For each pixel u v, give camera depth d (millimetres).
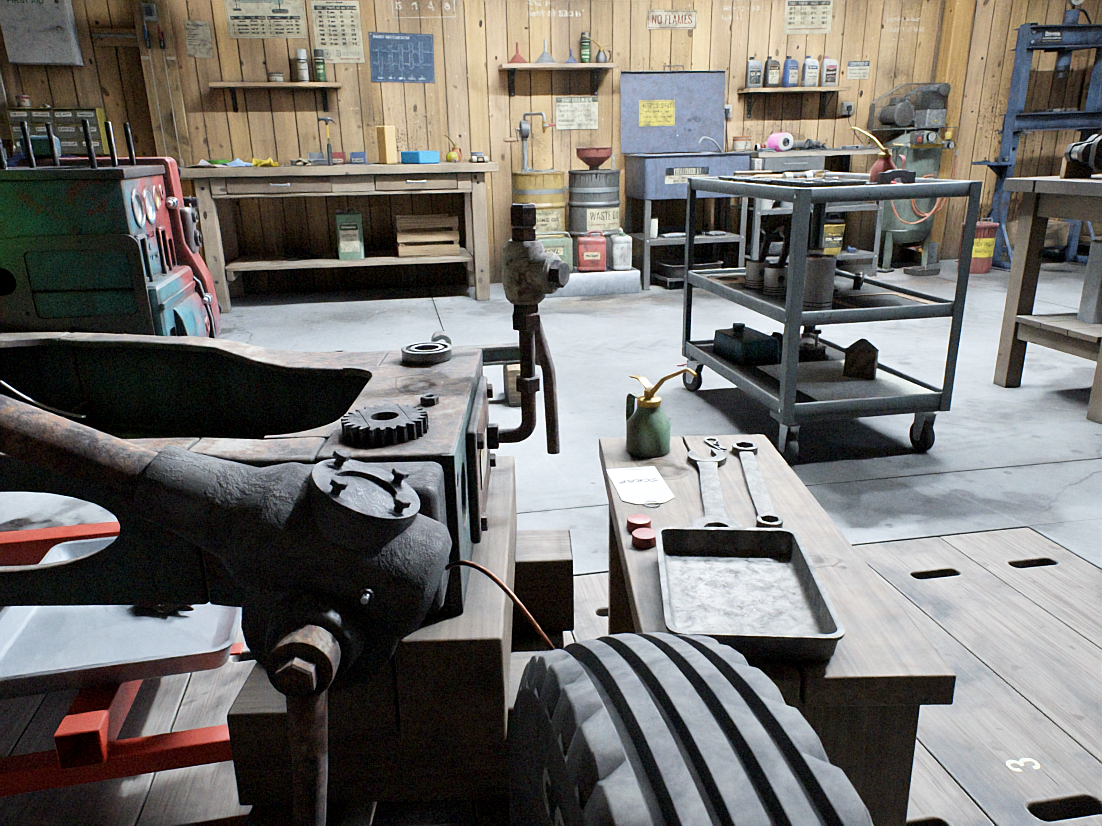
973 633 1726
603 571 1996
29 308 1298
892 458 2658
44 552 1824
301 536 661
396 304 5414
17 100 5187
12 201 1254
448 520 853
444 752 952
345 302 5515
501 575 965
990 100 6476
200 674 1641
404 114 5720
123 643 1410
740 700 468
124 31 5262
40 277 1291
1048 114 6082
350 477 716
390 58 5597
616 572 1522
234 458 824
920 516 2252
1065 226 6304
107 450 677
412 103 5709
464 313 5083
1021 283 3240
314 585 669
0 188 1246
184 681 1622
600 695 505
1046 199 3112
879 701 839
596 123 5969
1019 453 2680
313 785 666
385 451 840
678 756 424
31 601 847
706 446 1460
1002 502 2329
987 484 2449
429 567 682
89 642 1416
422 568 680
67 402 1309
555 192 5613
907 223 6072
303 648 630
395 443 857
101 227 1286
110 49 5298
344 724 900
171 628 1449
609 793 409
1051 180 2996
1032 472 2530
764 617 927
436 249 5515
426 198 5909
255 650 698
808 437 2858
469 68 5710
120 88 5369
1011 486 2433
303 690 625
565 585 1275
